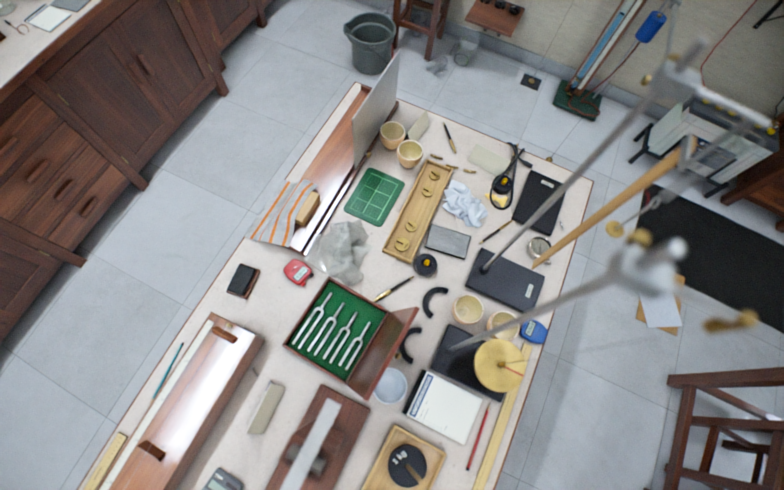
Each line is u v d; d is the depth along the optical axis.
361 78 2.310
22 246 1.445
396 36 2.321
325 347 0.918
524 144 2.182
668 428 1.632
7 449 1.463
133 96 1.640
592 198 2.068
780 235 2.052
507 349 0.818
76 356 1.624
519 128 2.225
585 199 1.124
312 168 1.075
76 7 1.256
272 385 0.832
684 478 1.555
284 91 2.242
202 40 1.845
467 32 2.421
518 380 0.794
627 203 2.069
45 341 1.639
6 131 1.208
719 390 1.564
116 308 1.714
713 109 1.729
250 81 2.261
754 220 2.079
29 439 1.485
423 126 1.167
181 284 1.773
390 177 1.114
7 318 1.506
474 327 0.963
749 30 1.661
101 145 1.591
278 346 0.922
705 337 1.800
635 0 1.694
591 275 1.894
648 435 1.618
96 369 1.609
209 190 1.968
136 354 1.644
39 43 1.192
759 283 1.925
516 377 0.796
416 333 0.950
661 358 1.751
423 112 1.131
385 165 1.132
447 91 2.304
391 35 2.203
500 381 0.792
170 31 1.657
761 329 1.830
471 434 0.868
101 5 1.289
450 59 2.411
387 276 1.003
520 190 1.124
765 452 1.395
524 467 1.553
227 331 0.841
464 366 0.906
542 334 0.946
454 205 1.081
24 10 1.256
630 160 2.157
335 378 0.879
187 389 0.791
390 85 1.056
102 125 1.555
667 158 0.503
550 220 1.068
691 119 1.771
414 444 0.850
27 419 1.513
